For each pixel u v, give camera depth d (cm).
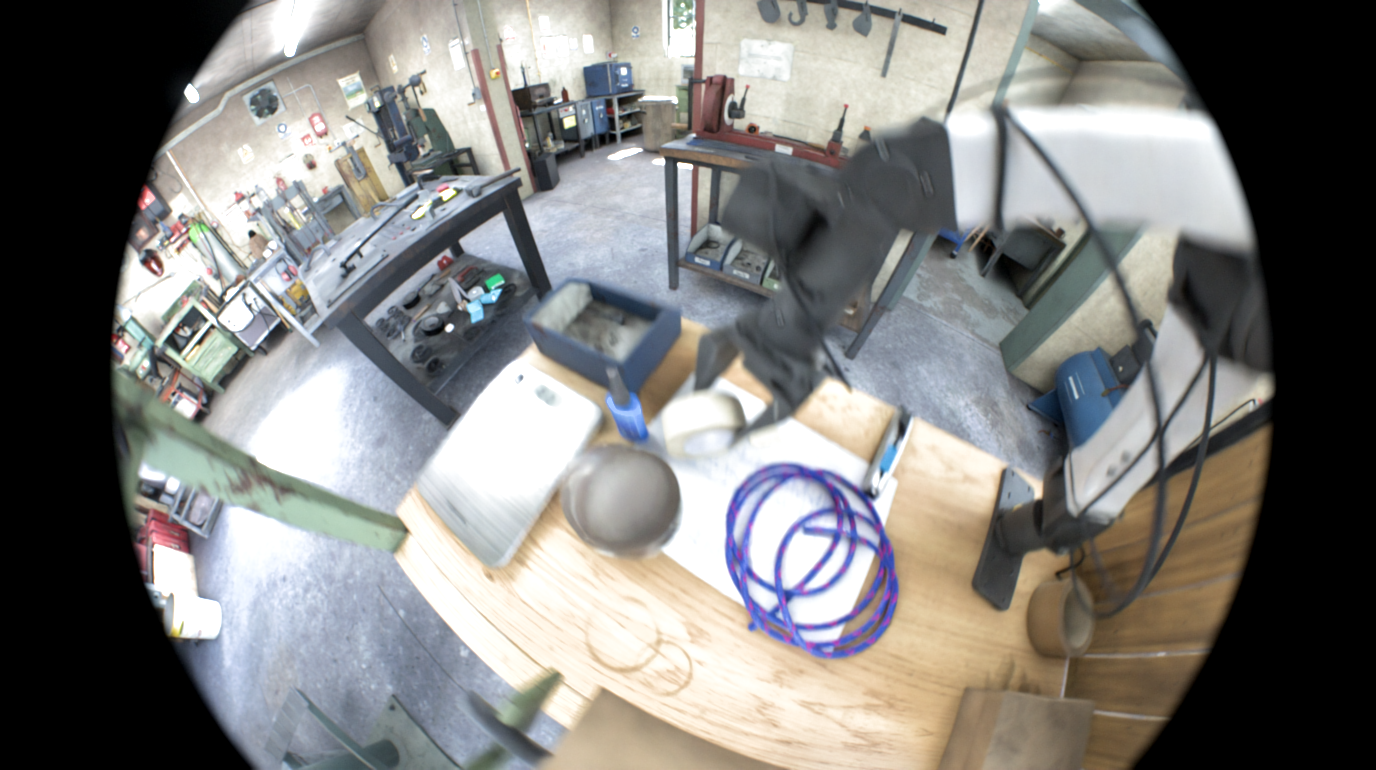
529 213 257.9
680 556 27.5
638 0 261.8
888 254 158.9
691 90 112.6
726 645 22.8
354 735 39.8
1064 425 133.6
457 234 98.3
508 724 7.2
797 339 22.8
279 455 104.7
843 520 29.3
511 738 7.5
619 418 31.0
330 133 169.8
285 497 12.3
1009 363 157.1
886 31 73.8
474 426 32.6
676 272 176.0
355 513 19.6
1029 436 130.1
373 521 21.6
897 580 24.2
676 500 25.9
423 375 121.7
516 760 54.5
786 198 18.2
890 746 15.3
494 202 106.8
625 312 45.7
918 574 25.5
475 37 136.3
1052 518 17.5
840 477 31.3
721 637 23.2
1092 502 12.7
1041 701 10.8
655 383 39.0
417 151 233.4
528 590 24.6
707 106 107.6
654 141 350.6
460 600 22.9
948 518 28.7
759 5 84.5
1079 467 15.6
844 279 19.1
